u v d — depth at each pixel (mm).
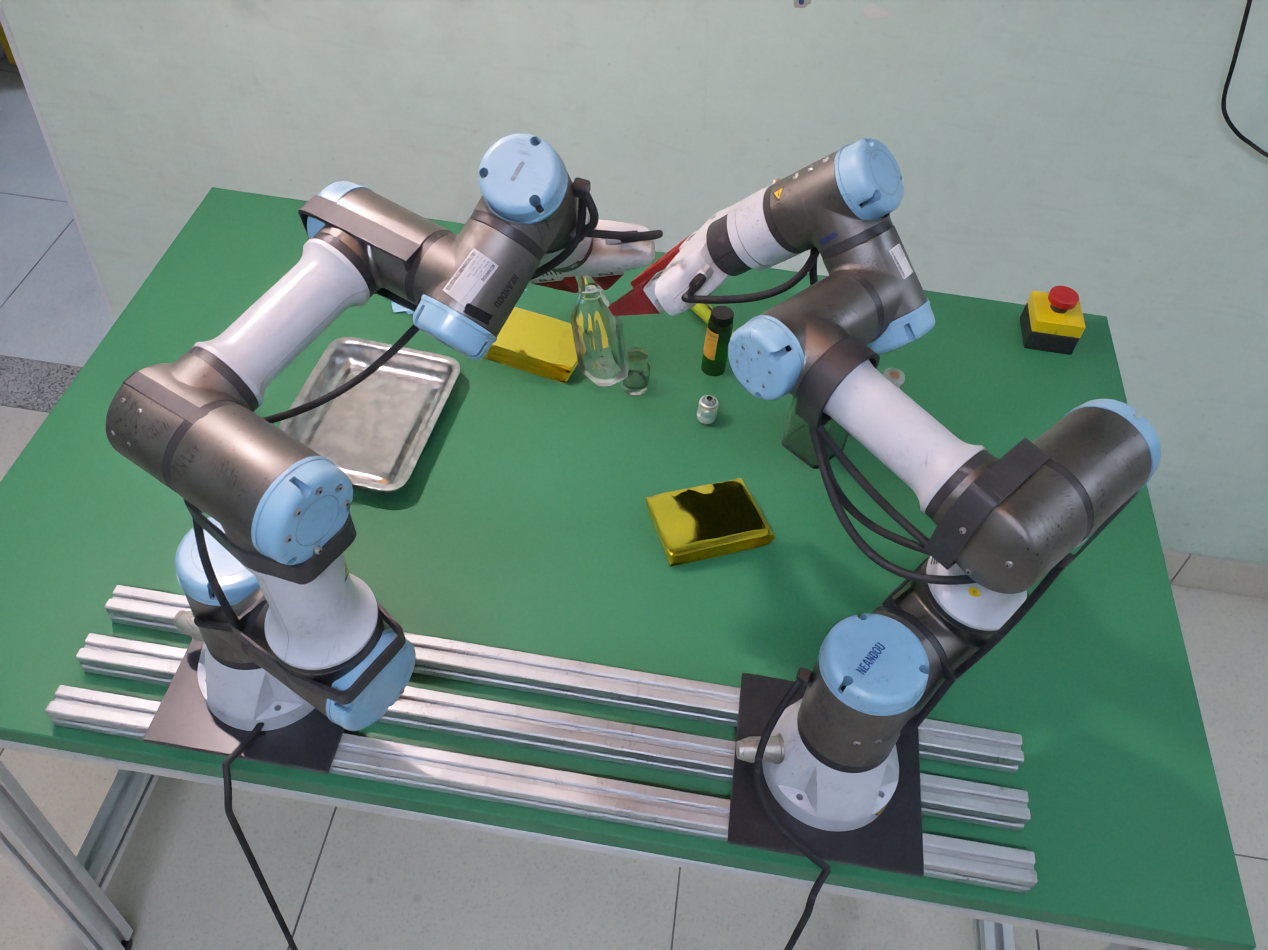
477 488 1310
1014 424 1444
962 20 1513
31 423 2410
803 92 1624
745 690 1106
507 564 1238
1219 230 1694
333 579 806
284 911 1746
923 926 1794
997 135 1631
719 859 1036
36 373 2514
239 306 1504
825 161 854
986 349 1543
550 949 1733
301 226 1633
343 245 815
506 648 1163
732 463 1365
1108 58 1523
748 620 1207
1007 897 1017
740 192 1766
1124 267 1767
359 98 1739
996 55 1542
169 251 1574
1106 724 1147
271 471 700
